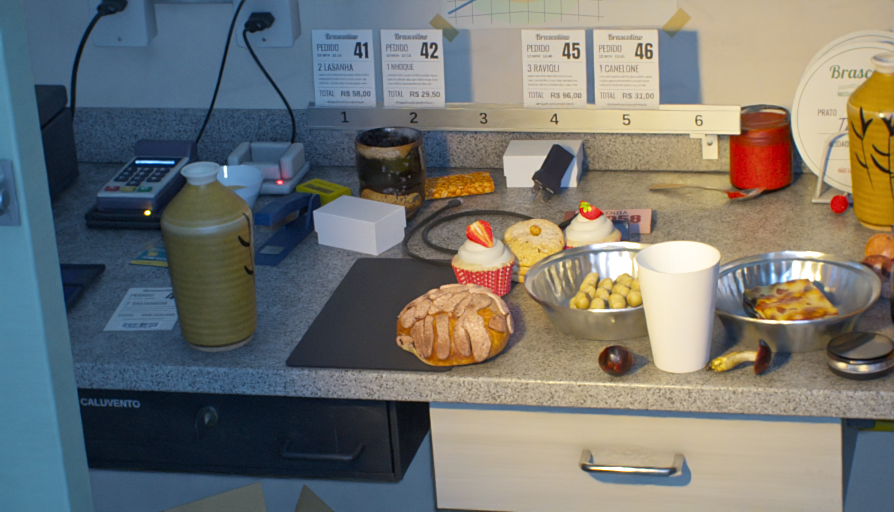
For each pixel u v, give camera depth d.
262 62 3.155
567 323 2.536
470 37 3.075
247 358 2.559
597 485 2.523
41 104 2.994
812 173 2.945
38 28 3.211
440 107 2.920
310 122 2.960
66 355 1.478
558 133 3.000
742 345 2.501
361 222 2.794
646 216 2.820
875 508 3.195
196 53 3.172
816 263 2.590
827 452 2.448
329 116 2.951
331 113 2.949
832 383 2.403
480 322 2.491
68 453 1.486
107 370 2.572
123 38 3.138
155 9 3.161
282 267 2.787
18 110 1.403
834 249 2.720
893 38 2.847
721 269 2.581
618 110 2.862
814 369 2.436
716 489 2.493
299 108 3.168
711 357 2.479
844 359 2.399
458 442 2.542
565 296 2.639
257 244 2.858
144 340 2.622
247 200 2.901
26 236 1.424
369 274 2.741
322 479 3.375
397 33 2.909
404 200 2.863
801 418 2.440
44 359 1.453
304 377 2.520
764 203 2.865
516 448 2.529
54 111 3.024
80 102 3.238
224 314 2.557
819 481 2.462
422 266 2.752
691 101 3.039
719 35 2.998
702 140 2.953
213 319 2.558
